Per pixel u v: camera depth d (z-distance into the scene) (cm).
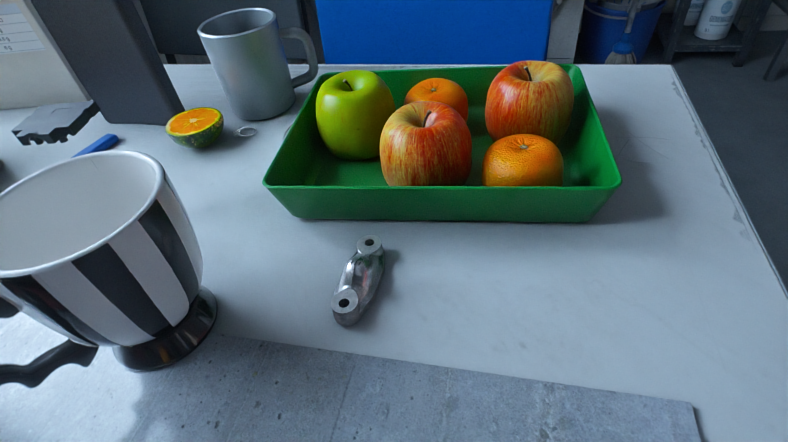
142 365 26.8
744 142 157.1
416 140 31.6
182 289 24.5
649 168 37.1
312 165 40.7
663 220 32.7
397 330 28.0
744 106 173.3
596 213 32.3
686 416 22.4
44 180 24.5
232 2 95.9
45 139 28.8
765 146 154.4
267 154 44.1
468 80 44.5
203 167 43.4
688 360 24.8
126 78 46.7
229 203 38.9
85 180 25.8
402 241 33.6
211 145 46.3
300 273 32.2
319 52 211.2
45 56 52.6
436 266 31.5
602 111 44.0
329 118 37.8
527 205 31.5
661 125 41.4
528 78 38.0
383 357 26.7
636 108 43.9
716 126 165.5
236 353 27.5
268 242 34.9
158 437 24.1
